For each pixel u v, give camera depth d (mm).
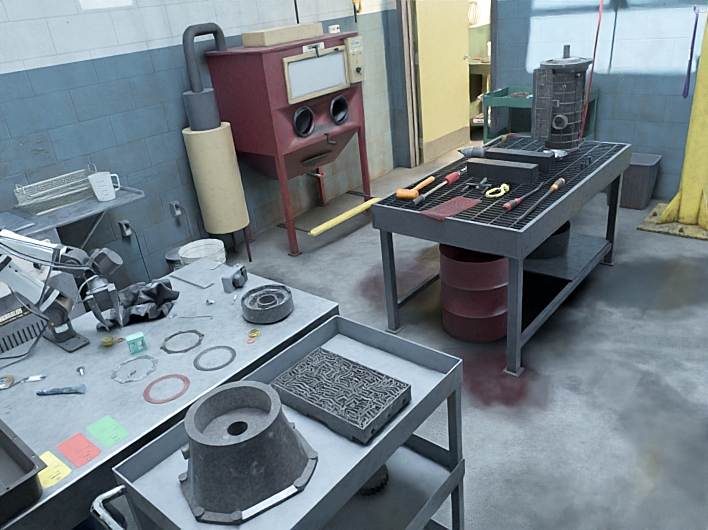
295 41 4188
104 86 3667
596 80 4622
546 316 3047
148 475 1368
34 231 2982
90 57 3564
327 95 4336
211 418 1358
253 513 1219
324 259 4329
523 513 2129
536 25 4753
